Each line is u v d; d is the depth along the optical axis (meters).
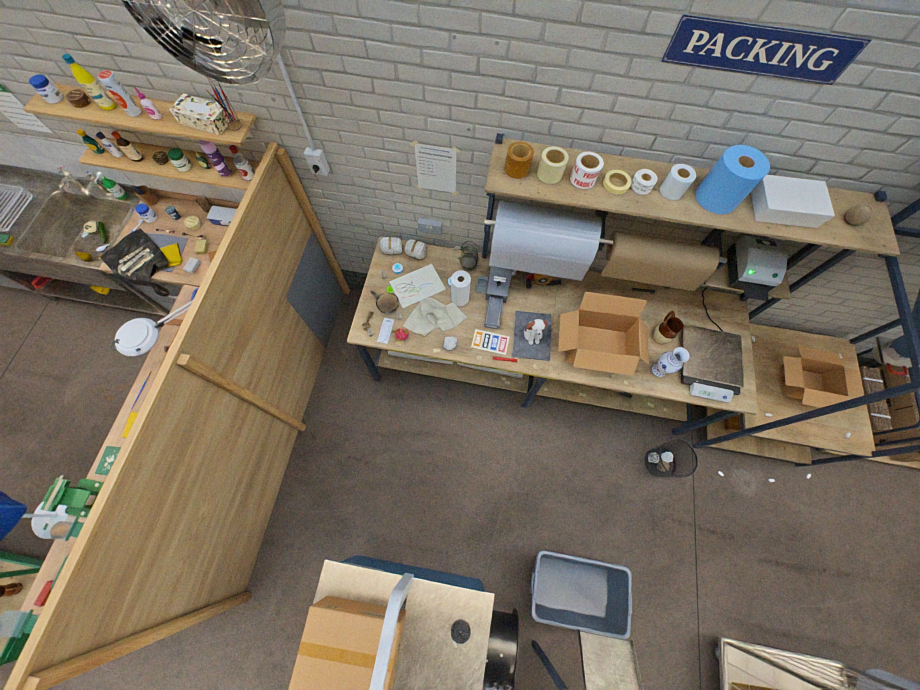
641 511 2.939
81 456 2.994
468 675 1.937
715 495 2.991
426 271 2.629
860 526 2.934
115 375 3.229
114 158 2.304
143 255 2.567
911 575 2.823
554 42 1.490
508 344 2.451
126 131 2.298
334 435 3.092
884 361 2.101
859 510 2.975
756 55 1.409
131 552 1.655
